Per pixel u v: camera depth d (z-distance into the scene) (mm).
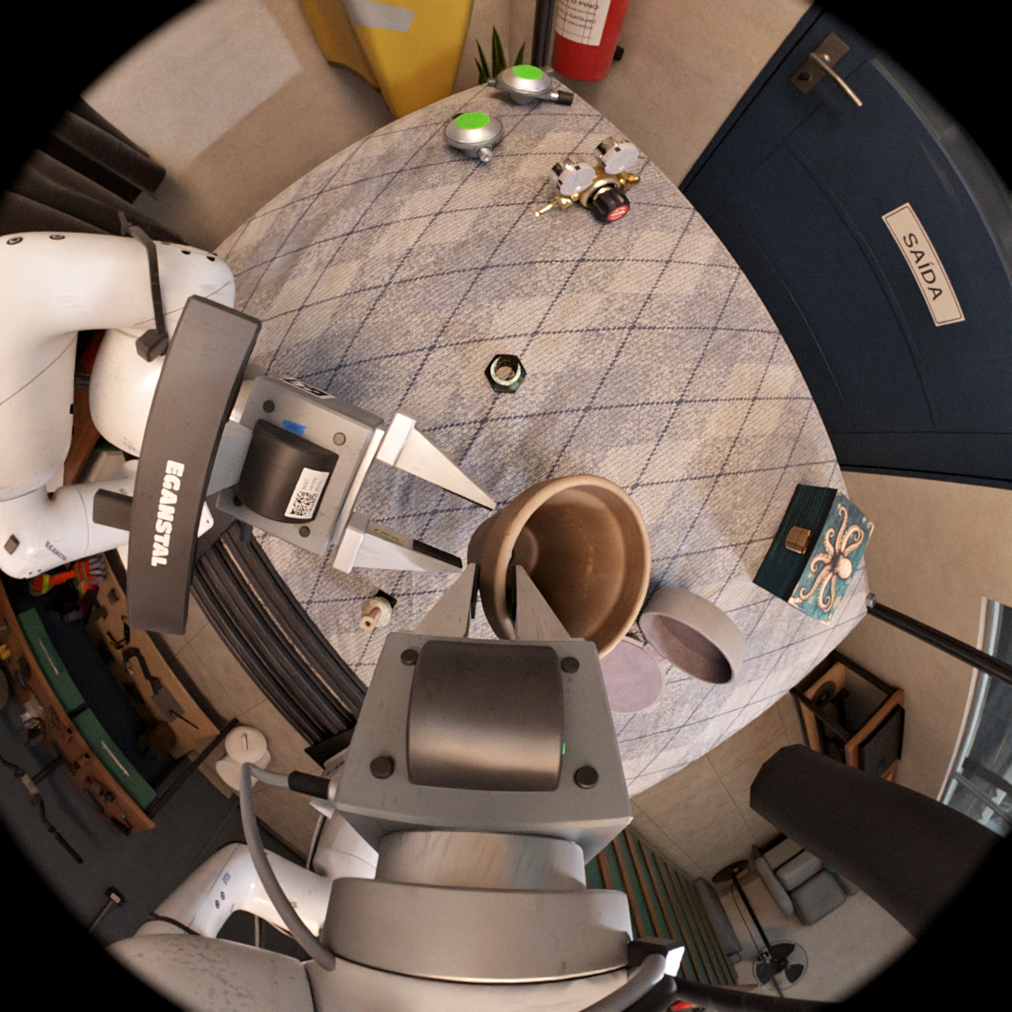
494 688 83
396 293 401
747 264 769
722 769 1509
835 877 1137
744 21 188
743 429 430
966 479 426
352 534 196
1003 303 180
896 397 558
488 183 379
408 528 441
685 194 759
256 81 398
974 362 303
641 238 393
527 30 535
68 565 1139
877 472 731
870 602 458
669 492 440
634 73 499
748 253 736
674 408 426
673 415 427
